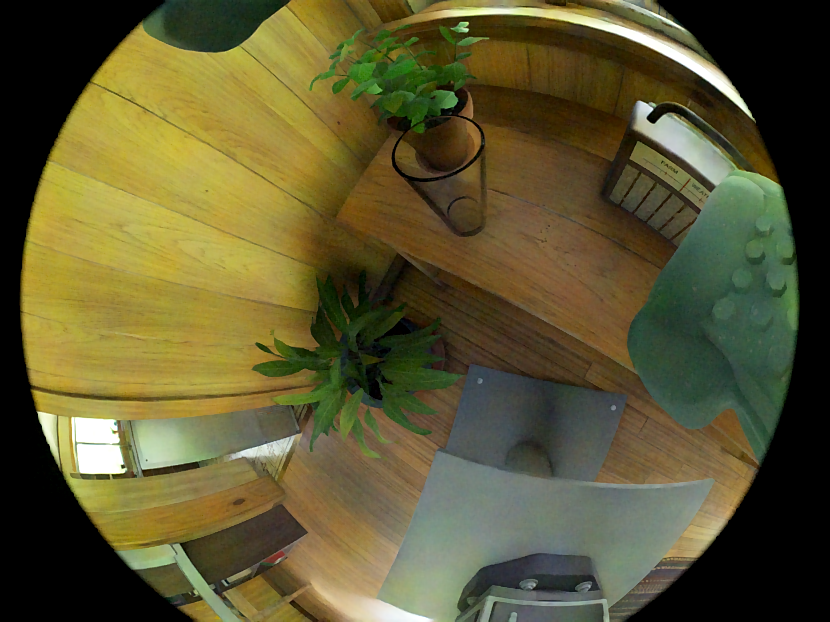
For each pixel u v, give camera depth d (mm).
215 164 287
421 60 375
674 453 381
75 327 121
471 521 224
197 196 289
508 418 706
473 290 690
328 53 301
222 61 170
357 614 660
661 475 381
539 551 170
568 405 630
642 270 204
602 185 237
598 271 231
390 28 249
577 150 256
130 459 1099
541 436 645
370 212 385
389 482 837
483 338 806
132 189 174
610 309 219
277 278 535
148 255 248
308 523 967
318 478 985
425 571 220
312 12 200
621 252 220
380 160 402
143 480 485
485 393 755
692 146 81
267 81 262
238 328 492
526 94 302
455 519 233
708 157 71
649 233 202
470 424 754
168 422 500
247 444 758
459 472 248
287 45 232
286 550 908
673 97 112
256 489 961
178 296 331
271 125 329
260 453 1205
